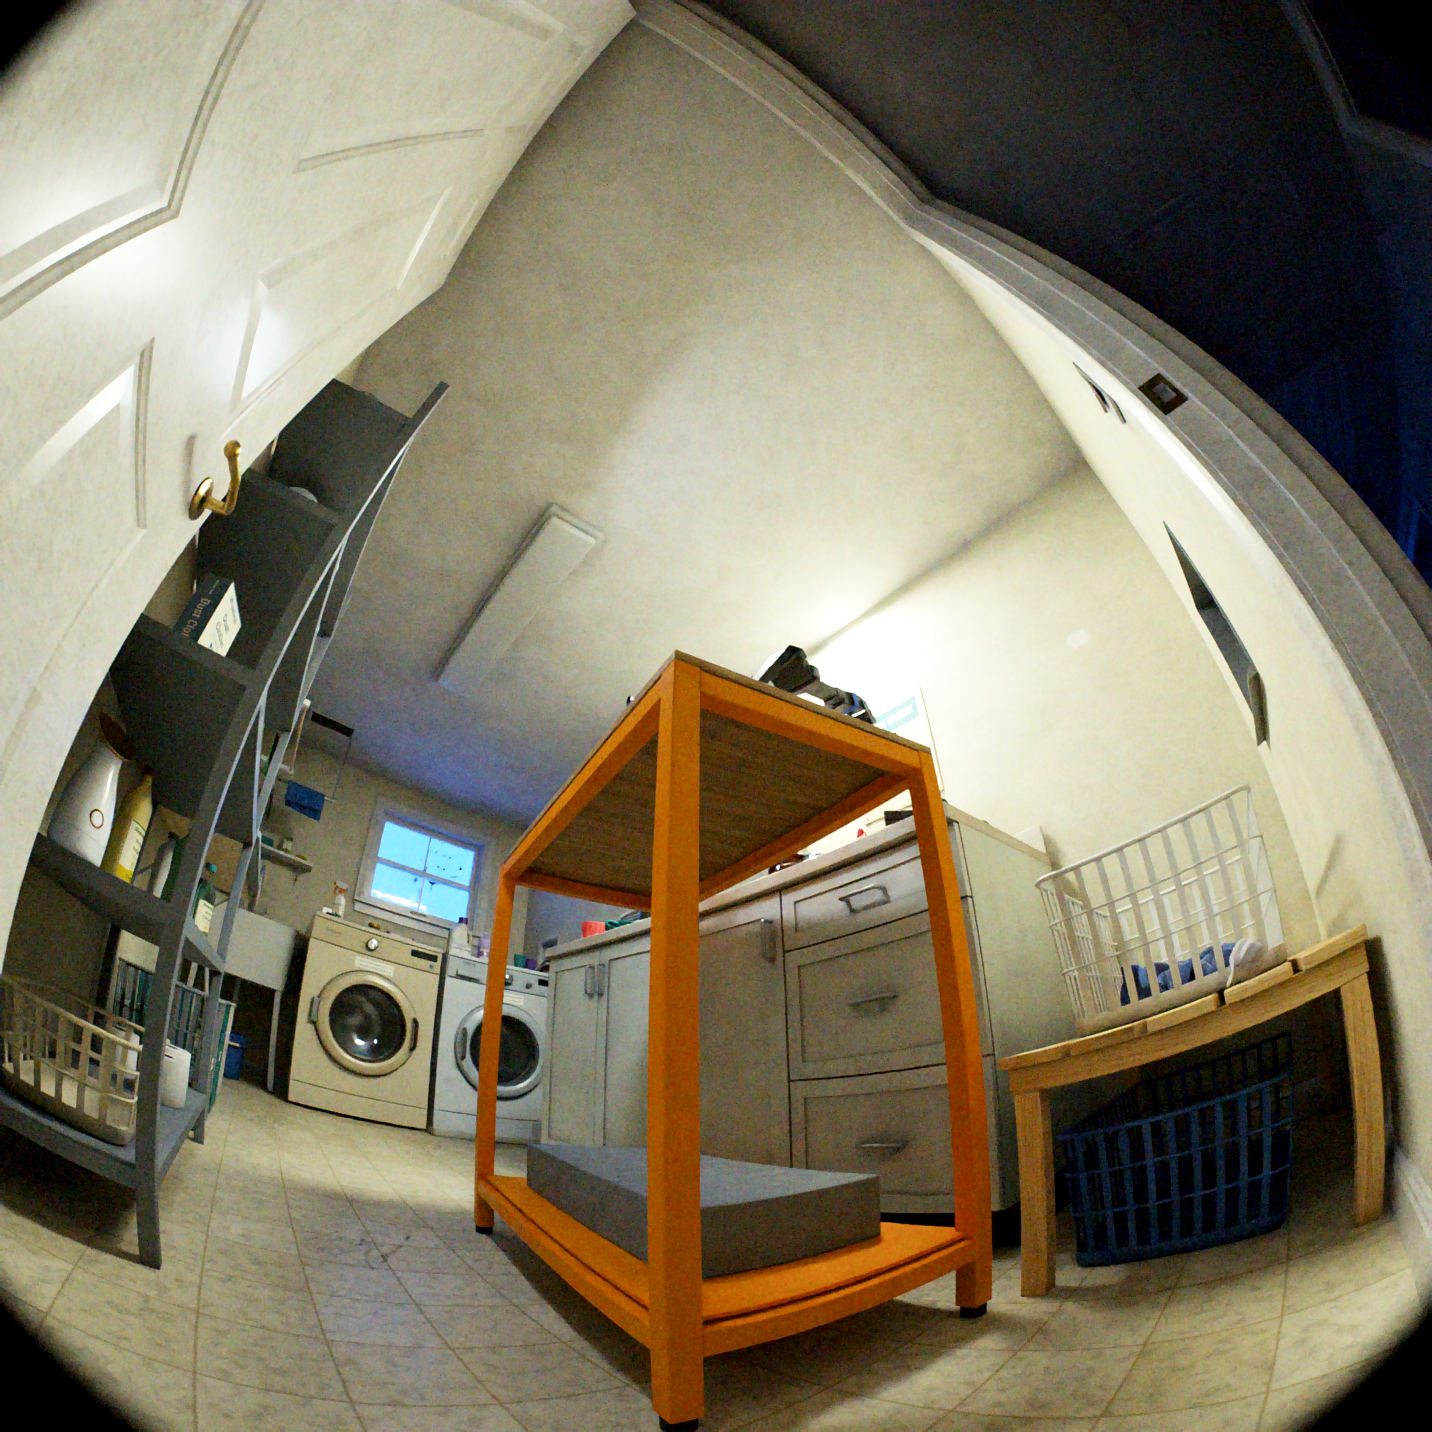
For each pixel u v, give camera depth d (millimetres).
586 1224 631
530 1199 759
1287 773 745
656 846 631
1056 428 1707
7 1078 195
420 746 3257
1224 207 914
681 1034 497
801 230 1264
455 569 2209
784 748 930
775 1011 1237
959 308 1415
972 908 1010
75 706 377
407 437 1100
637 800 1066
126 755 590
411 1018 2309
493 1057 1072
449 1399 215
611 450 1834
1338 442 1451
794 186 1160
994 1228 682
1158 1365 153
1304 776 600
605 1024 1691
